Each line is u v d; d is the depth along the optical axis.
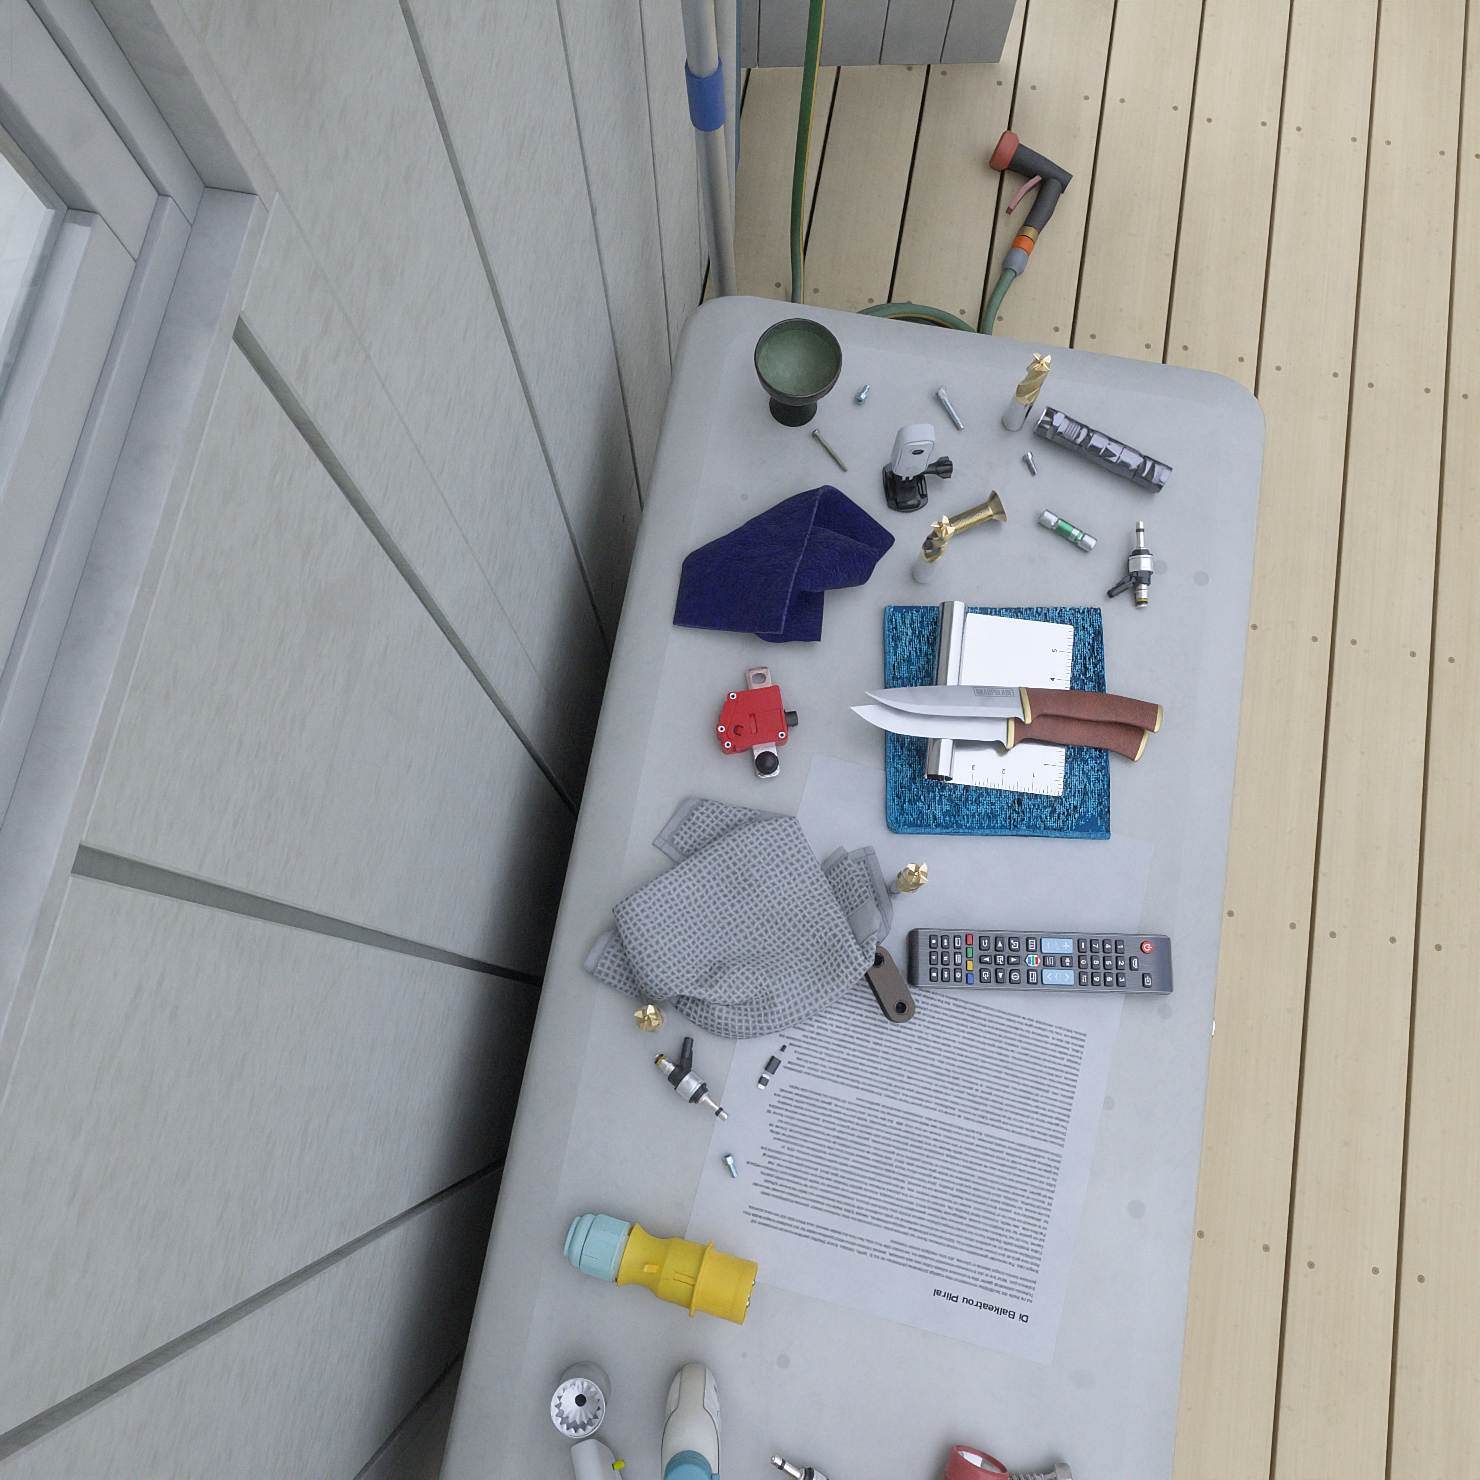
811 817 1.051
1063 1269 0.972
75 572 0.423
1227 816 1.063
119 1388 0.529
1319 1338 1.501
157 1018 0.497
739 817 1.041
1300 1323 1.504
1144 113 1.888
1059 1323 0.963
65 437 0.411
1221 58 1.912
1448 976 1.600
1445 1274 1.518
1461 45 1.921
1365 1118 1.559
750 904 1.016
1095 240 1.838
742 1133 0.993
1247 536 1.120
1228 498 1.123
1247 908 1.617
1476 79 1.907
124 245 0.426
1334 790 1.654
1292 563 1.726
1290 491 1.750
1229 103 1.893
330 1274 0.803
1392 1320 1.506
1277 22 1.927
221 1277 0.615
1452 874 1.630
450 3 0.622
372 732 0.698
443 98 0.635
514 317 0.840
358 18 0.520
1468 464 1.762
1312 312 1.814
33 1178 0.426
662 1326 0.960
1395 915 1.617
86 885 0.427
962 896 1.037
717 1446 0.835
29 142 0.377
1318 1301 1.510
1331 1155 1.549
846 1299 0.966
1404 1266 1.520
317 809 0.634
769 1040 1.009
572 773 1.418
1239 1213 1.532
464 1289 1.306
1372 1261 1.521
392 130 0.577
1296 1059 1.575
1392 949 1.607
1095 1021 1.015
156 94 0.417
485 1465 0.940
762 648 1.085
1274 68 1.908
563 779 1.364
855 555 1.066
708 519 1.111
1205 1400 1.484
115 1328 0.509
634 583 1.112
